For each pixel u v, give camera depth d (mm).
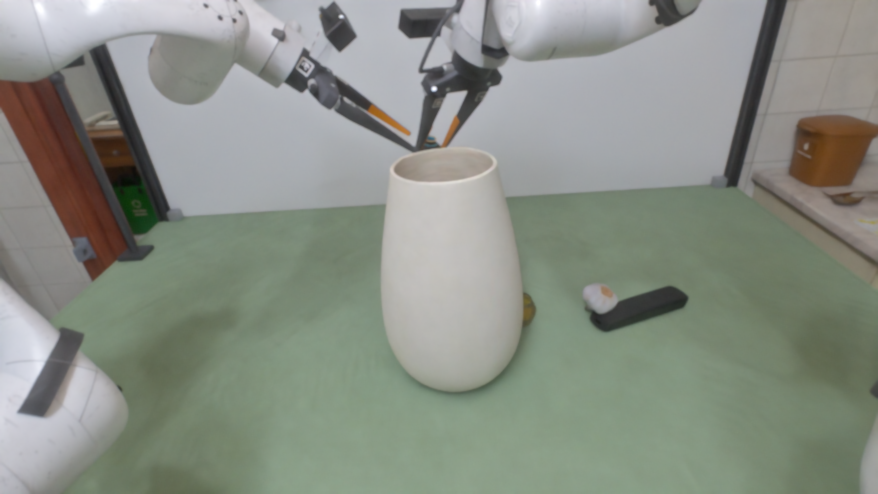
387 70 1177
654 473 606
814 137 1314
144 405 761
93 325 952
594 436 658
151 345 887
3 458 296
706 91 1206
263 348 859
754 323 833
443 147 746
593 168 1307
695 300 898
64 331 350
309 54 611
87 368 348
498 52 537
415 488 609
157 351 871
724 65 1175
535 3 427
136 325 943
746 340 799
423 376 691
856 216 1193
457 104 1219
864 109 1396
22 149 1441
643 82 1194
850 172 1318
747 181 1508
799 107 1392
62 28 401
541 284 974
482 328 637
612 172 1313
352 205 1360
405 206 592
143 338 906
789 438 637
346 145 1271
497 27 481
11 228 1581
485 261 607
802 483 584
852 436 634
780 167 1485
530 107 1223
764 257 1006
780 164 1480
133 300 1019
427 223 583
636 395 714
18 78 416
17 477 299
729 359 765
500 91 1203
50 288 1702
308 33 1134
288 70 589
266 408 739
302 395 757
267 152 1280
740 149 1258
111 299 1028
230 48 484
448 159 694
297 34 596
